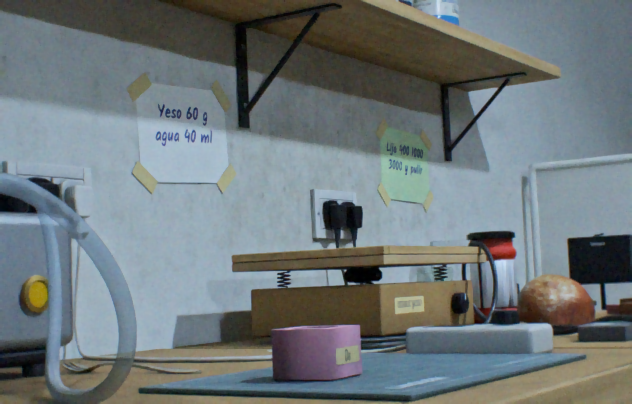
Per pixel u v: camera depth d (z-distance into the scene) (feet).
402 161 5.881
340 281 5.246
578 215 7.018
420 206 6.019
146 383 2.597
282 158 4.911
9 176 3.523
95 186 3.888
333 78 5.345
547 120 7.816
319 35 4.957
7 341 2.870
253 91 4.763
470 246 4.386
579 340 3.454
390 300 3.879
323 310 3.958
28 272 2.948
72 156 3.806
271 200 4.811
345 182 5.361
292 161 4.978
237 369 2.915
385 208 5.683
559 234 7.085
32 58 3.686
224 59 4.603
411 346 3.077
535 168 7.180
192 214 4.339
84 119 3.871
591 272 6.532
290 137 4.980
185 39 4.392
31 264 2.959
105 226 3.917
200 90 4.444
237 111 4.651
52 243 3.030
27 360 2.908
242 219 4.618
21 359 2.890
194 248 4.329
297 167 5.009
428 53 5.455
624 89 9.487
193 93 4.403
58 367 3.288
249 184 4.681
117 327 3.926
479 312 4.578
